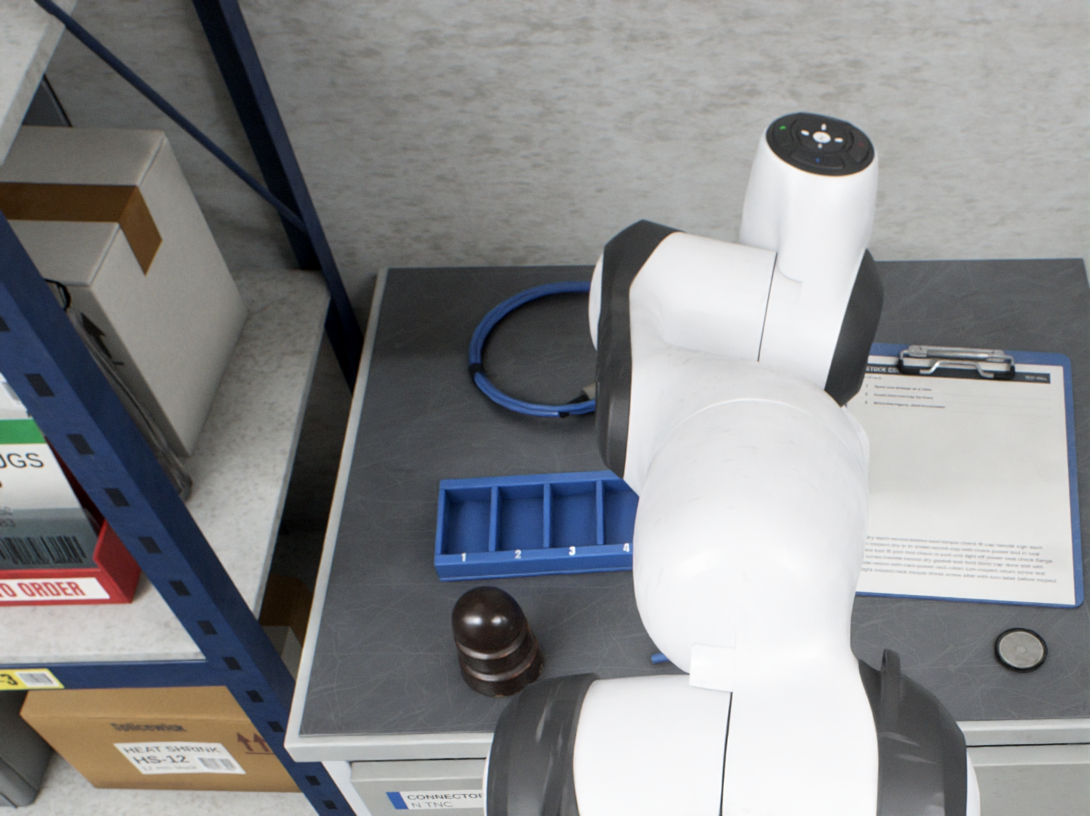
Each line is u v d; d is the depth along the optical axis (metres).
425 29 1.078
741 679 0.502
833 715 0.495
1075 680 1.005
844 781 0.486
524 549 1.061
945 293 1.235
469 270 1.245
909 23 1.087
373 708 0.985
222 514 1.084
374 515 1.085
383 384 1.165
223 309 1.159
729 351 0.742
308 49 1.089
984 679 1.005
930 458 1.120
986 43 1.105
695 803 0.480
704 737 0.488
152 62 1.095
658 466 0.536
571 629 1.026
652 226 0.742
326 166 1.187
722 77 1.124
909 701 0.503
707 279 0.730
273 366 1.175
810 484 0.507
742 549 0.481
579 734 0.494
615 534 1.070
